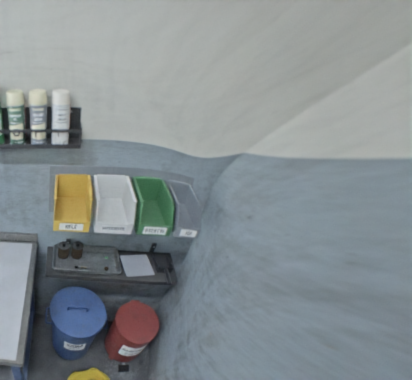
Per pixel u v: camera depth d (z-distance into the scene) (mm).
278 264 755
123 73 739
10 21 682
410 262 671
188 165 943
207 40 690
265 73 745
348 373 728
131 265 1290
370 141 726
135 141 947
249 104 780
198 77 727
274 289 762
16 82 862
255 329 804
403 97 732
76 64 764
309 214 734
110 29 666
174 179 1021
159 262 1290
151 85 744
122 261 1314
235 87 751
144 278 1232
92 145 995
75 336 1420
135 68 717
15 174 1147
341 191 719
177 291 1425
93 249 1376
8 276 1270
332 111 779
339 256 705
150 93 766
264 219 783
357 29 734
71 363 1781
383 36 750
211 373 948
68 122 891
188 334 1107
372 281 687
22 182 1172
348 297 702
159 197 1069
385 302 684
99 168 1061
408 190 684
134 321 1530
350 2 709
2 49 757
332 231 712
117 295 1717
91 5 647
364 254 691
